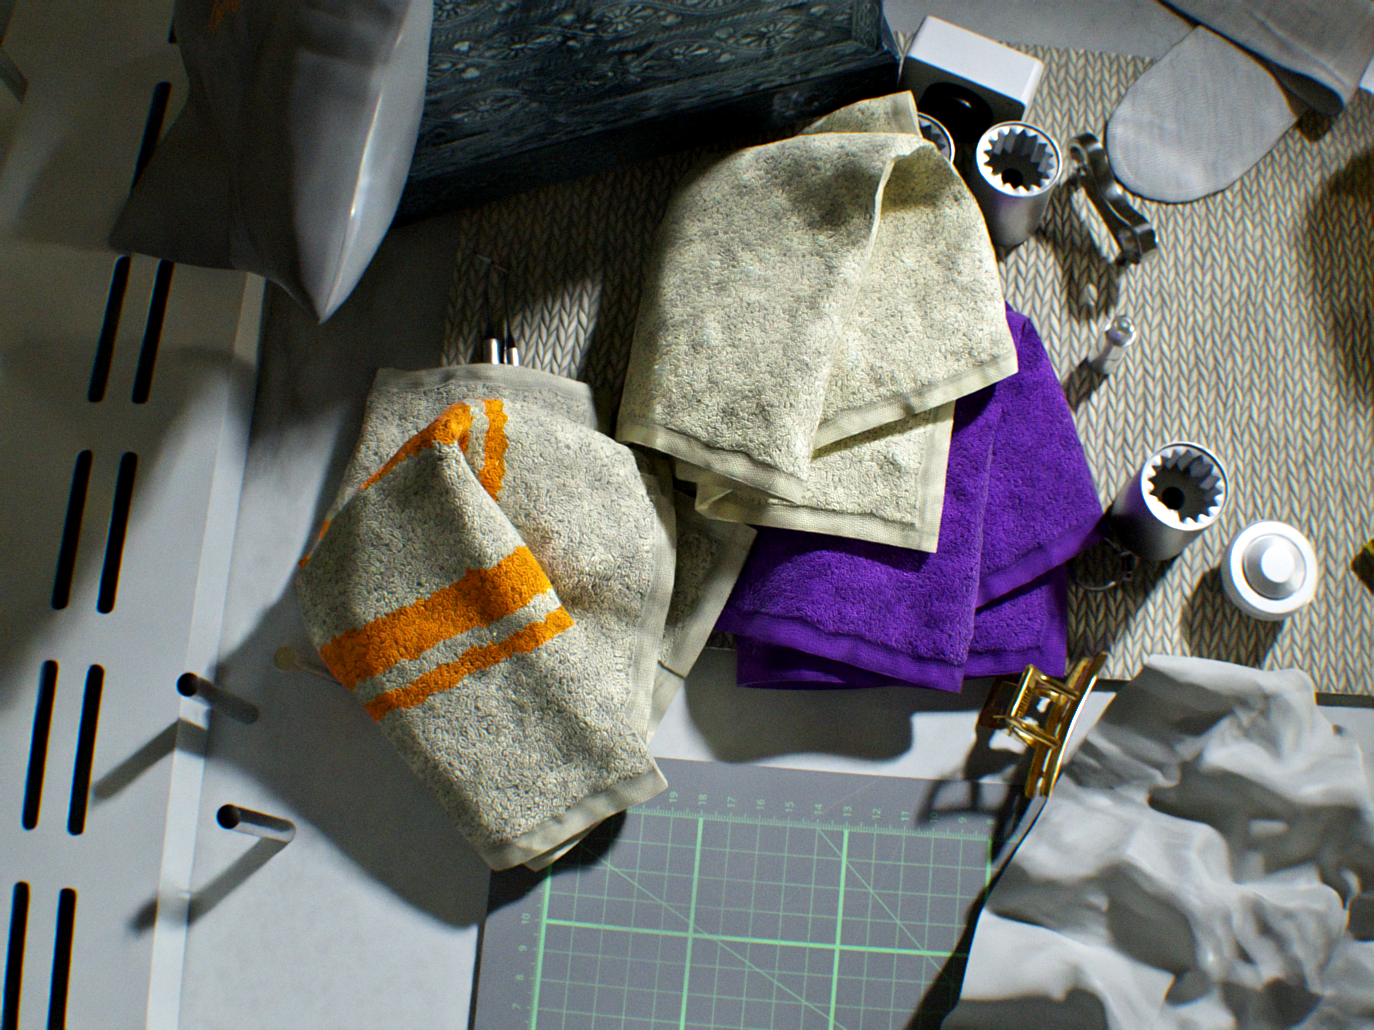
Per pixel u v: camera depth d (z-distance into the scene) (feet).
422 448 1.536
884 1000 1.590
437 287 1.862
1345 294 1.825
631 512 1.621
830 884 1.629
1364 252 1.843
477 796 1.577
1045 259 1.844
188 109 1.810
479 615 1.569
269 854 1.657
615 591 1.615
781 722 1.694
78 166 1.810
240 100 1.551
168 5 1.882
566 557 1.592
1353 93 1.866
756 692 1.705
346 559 1.571
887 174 1.612
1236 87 1.905
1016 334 1.696
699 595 1.671
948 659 1.626
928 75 1.802
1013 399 1.722
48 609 1.635
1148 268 1.838
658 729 1.694
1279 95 1.905
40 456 1.692
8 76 1.821
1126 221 1.761
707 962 1.606
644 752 1.585
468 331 1.827
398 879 1.648
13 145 1.824
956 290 1.639
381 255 1.877
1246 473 1.756
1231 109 1.894
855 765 1.678
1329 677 1.680
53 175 1.807
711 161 1.776
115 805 1.567
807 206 1.658
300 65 1.351
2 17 2.820
